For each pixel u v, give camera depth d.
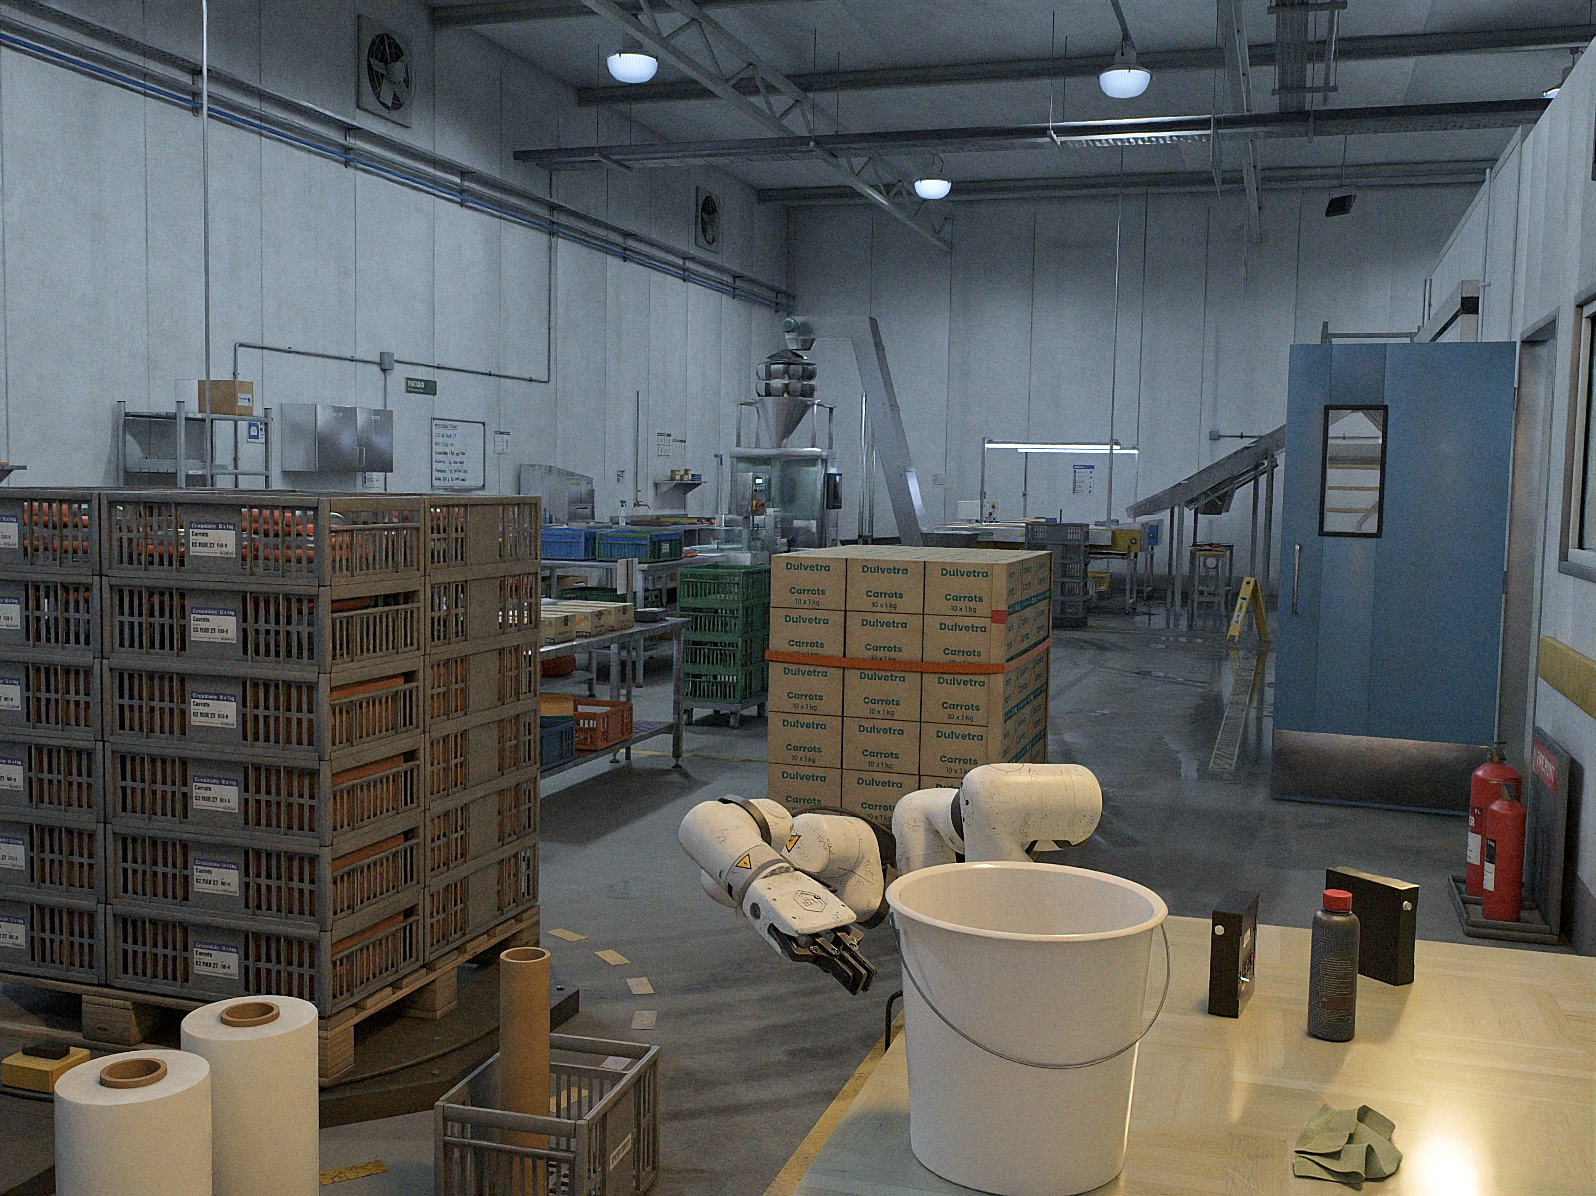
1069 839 1.908
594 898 5.207
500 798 4.137
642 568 10.288
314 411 11.278
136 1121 2.199
